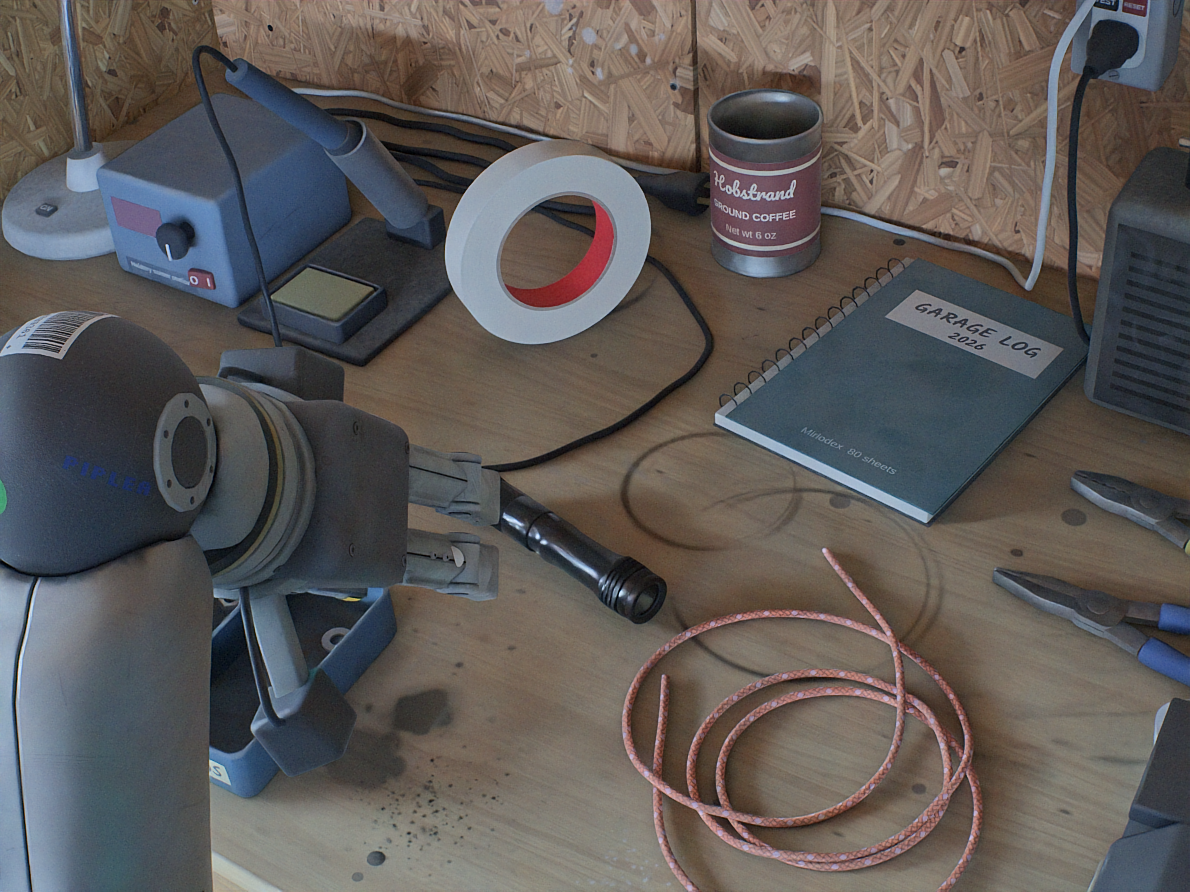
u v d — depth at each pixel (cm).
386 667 78.3
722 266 105.3
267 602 49.2
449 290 104.3
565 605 81.1
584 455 90.6
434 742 74.2
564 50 115.4
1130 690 73.7
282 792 72.2
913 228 107.5
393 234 108.5
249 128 107.5
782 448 89.0
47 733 38.0
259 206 103.4
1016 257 104.1
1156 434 88.7
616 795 71.1
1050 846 66.9
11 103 117.3
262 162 103.3
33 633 38.5
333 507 48.0
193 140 106.7
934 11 97.1
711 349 97.6
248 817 71.0
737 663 77.1
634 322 100.7
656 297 102.8
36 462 37.4
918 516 84.2
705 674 76.7
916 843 67.7
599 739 73.8
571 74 116.3
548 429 92.6
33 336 38.9
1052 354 93.6
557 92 118.1
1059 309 99.2
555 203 111.9
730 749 72.5
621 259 98.2
